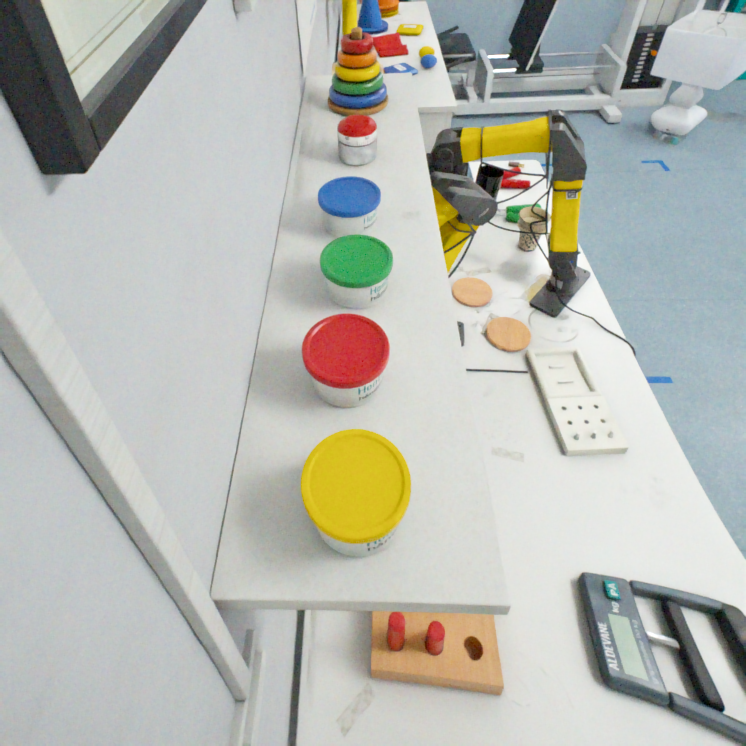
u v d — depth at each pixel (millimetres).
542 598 864
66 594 218
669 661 816
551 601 861
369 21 2423
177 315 341
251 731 482
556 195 1172
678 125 3201
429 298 616
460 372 538
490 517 432
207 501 401
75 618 225
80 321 227
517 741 756
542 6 3280
